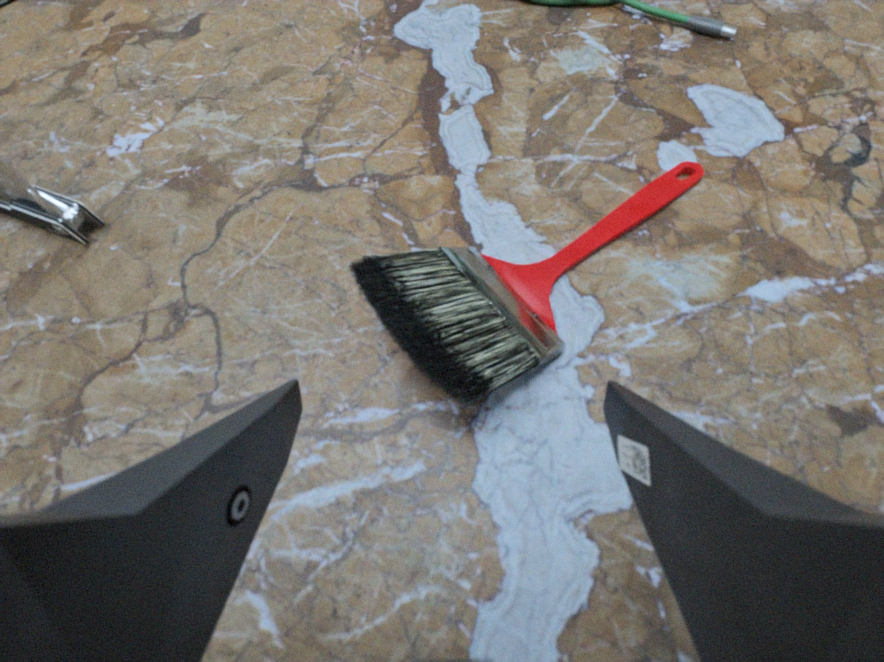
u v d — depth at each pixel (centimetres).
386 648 15.1
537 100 26.8
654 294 20.6
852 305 19.8
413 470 17.7
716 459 8.5
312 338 20.5
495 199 23.6
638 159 24.3
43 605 5.5
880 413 17.7
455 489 17.3
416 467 17.7
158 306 21.7
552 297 20.8
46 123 28.4
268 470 10.6
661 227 22.2
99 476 18.2
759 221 22.1
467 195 23.8
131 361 20.5
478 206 23.4
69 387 20.1
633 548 16.0
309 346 20.3
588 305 20.5
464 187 24.1
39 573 5.4
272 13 32.6
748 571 7.3
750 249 21.4
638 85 27.0
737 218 22.2
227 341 20.7
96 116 28.4
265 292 21.8
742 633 7.5
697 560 8.6
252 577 16.3
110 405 19.6
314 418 18.8
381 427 18.5
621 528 16.4
